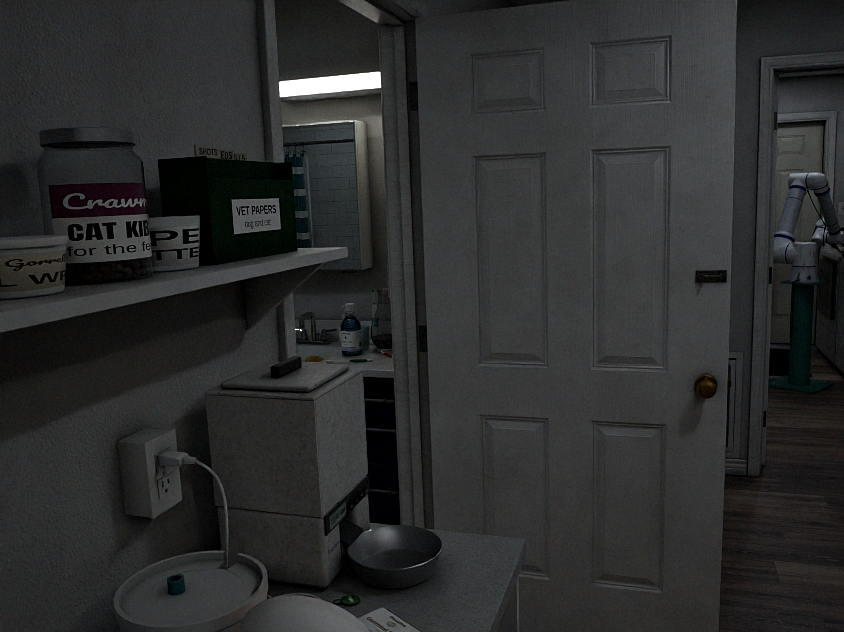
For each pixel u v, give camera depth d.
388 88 2.339
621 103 2.096
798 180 5.562
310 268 1.308
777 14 3.454
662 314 2.159
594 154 2.143
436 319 2.373
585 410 2.271
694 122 2.040
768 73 3.495
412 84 2.313
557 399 2.292
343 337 3.073
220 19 1.274
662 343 2.173
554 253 2.221
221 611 0.893
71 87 0.954
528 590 2.430
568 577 2.378
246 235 1.104
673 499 2.231
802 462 3.983
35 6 0.895
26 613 0.895
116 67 1.033
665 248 2.124
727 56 1.987
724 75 1.997
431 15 2.425
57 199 0.805
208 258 1.028
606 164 2.133
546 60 2.136
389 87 2.338
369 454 2.914
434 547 1.228
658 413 2.203
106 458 1.026
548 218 2.209
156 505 1.054
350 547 1.210
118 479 1.050
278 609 0.814
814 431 4.473
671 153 2.072
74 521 0.970
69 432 0.960
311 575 1.146
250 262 1.050
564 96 2.137
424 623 1.050
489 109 2.217
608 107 2.104
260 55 1.398
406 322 2.439
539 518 2.380
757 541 3.118
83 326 0.982
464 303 2.335
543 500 2.369
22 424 0.888
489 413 2.370
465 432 2.406
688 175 2.068
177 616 0.886
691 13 1.996
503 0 3.499
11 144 0.866
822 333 6.425
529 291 2.265
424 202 2.321
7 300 0.706
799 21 3.430
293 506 1.135
